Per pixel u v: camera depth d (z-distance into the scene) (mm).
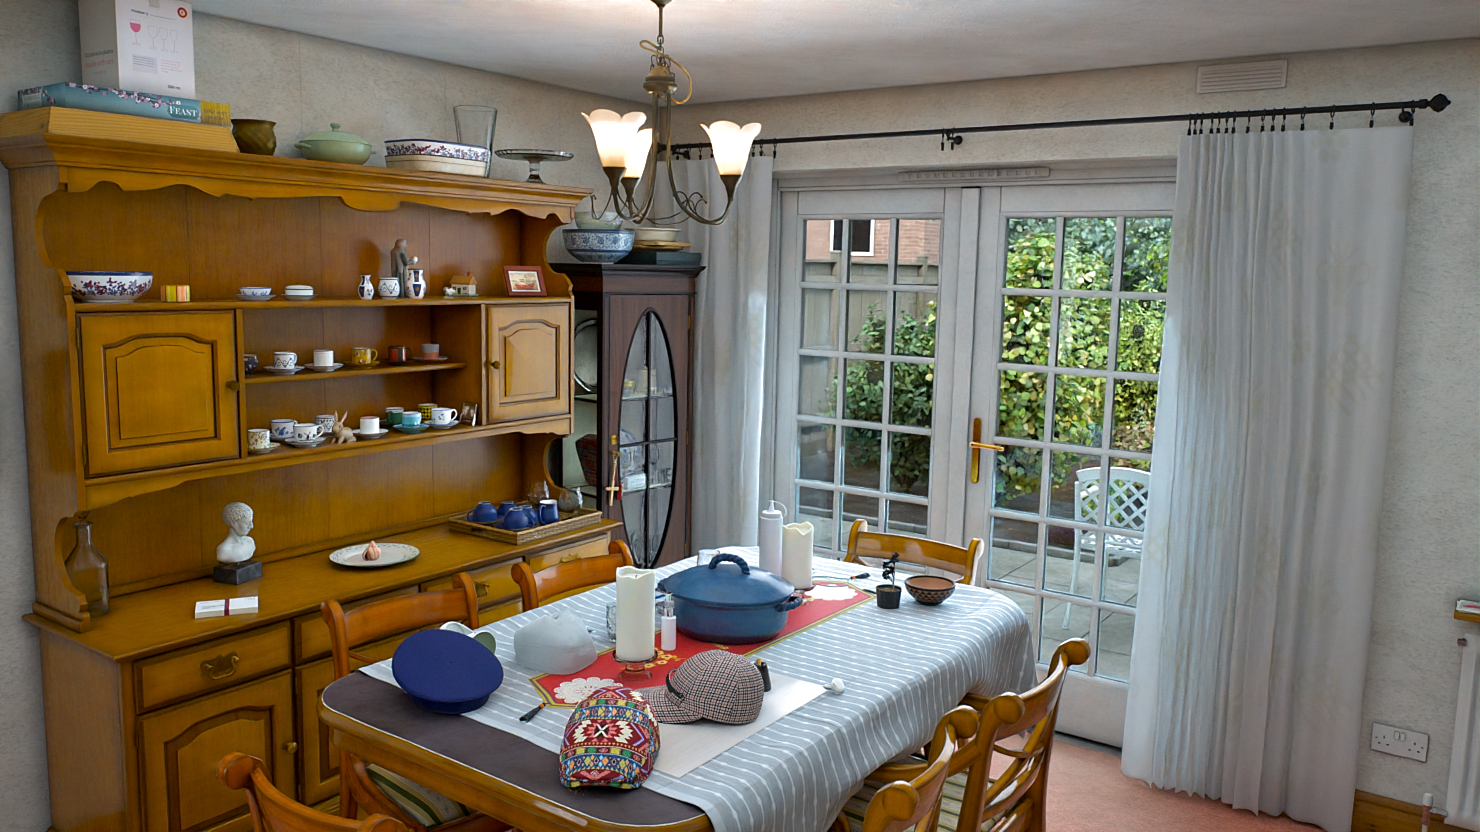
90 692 2726
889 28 3101
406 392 3766
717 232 4445
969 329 4148
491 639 2595
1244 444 3409
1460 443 3167
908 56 3501
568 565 3281
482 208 3629
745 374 4492
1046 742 2642
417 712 2320
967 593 3219
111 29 2715
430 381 3845
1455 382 3161
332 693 2411
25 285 2733
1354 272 3200
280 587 3135
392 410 3614
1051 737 2638
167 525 3130
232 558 3153
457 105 3858
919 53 3449
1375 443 3197
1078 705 4057
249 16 3126
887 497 4450
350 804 2754
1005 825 2549
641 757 2022
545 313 3906
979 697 2779
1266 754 3495
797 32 3180
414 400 3797
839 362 4522
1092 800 3605
